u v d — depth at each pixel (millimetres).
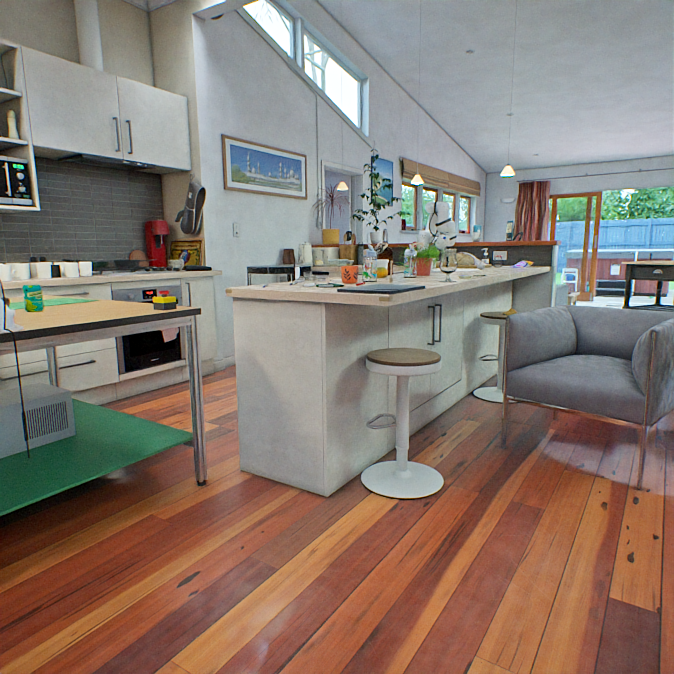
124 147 3710
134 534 1940
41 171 3618
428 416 3109
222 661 1340
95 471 1957
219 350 4526
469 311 3587
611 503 2137
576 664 1322
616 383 2304
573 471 2441
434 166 8253
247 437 2424
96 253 4011
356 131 6169
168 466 2542
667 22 5239
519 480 2351
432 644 1389
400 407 2281
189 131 4179
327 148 5723
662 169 8764
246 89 4598
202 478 2323
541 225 9929
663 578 1659
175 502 2180
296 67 5129
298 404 2216
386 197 6954
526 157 9392
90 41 3636
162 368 3922
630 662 1329
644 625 1456
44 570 1732
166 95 3971
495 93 7025
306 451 2232
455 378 3463
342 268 2491
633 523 1984
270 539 1894
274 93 4913
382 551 1812
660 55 5827
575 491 2243
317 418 2169
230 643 1400
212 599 1575
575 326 2895
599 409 2329
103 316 1951
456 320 3380
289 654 1360
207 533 1939
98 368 3477
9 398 2197
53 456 2106
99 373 3487
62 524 2019
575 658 1341
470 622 1469
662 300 9888
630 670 1304
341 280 2639
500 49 5949
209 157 4241
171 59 4167
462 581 1647
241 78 4536
